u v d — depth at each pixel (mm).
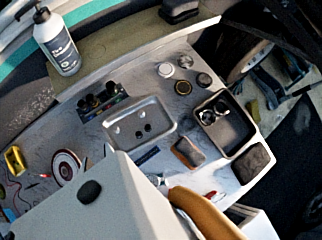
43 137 570
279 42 374
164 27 425
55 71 375
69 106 611
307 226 952
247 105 1573
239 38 660
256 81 1622
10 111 406
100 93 600
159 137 571
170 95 643
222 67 807
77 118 600
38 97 470
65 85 366
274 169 1447
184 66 666
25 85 387
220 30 829
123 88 636
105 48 397
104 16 388
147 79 656
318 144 1546
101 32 413
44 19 211
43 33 226
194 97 646
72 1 284
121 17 427
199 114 626
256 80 1654
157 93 642
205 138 606
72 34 373
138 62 659
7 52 255
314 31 920
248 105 1557
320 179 1413
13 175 509
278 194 1372
